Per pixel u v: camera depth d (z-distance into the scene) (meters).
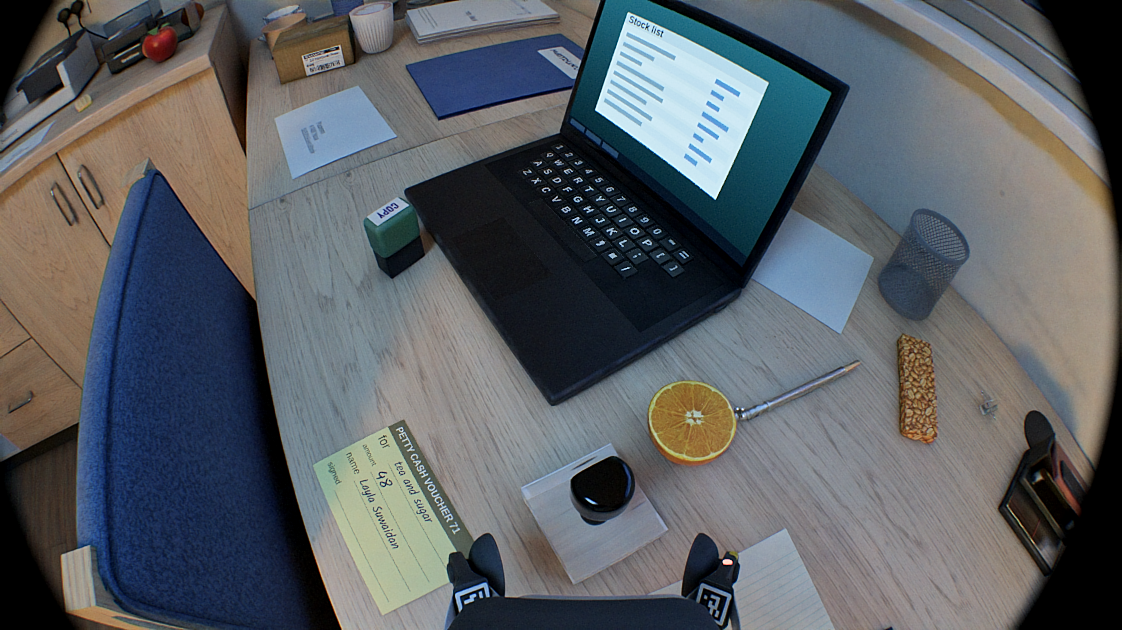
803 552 0.326
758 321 0.474
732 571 0.221
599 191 0.575
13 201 0.589
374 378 0.437
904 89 0.481
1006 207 0.402
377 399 0.423
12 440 0.871
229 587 0.252
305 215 0.585
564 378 0.419
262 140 0.717
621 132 0.568
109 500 0.186
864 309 0.481
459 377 0.439
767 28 0.641
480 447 0.396
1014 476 0.329
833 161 0.643
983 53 0.337
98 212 0.753
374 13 0.835
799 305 0.485
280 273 0.522
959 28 0.392
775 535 0.338
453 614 0.204
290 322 0.477
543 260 0.505
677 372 0.439
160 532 0.212
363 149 0.675
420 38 0.908
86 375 0.227
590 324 0.454
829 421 0.400
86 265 0.799
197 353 0.353
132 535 0.188
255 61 0.976
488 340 0.464
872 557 0.314
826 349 0.450
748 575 0.319
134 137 0.715
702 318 0.466
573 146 0.636
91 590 0.140
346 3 0.970
